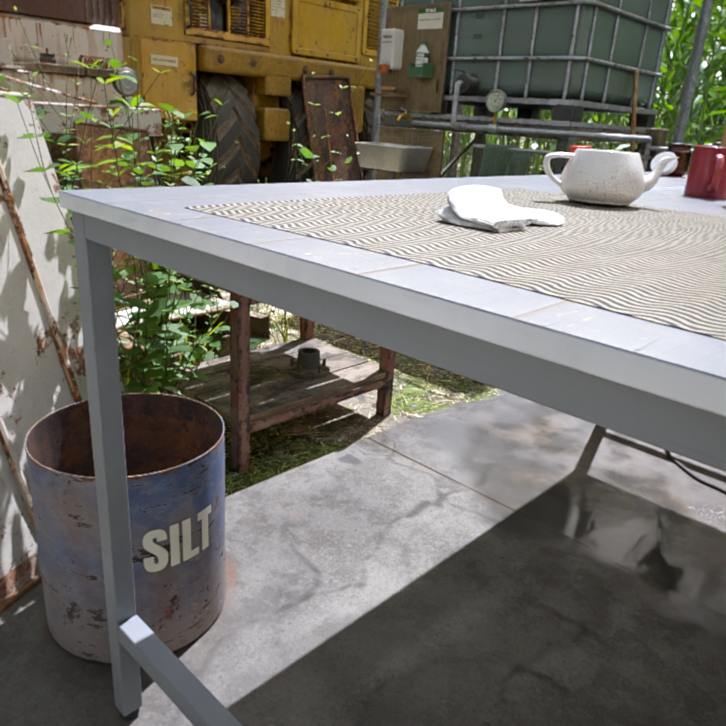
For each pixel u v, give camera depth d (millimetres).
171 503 1164
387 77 3781
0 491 1391
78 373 1622
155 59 4394
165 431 1460
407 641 1342
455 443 2176
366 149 3668
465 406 2469
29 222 1528
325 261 539
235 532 1650
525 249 644
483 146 3376
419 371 2795
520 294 475
